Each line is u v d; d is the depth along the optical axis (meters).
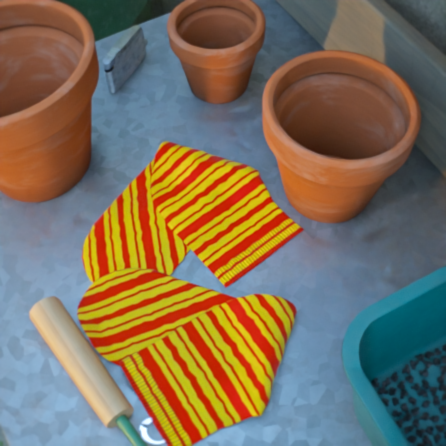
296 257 0.522
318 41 0.656
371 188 0.484
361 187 0.473
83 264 0.521
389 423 0.348
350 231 0.534
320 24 0.636
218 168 0.553
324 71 0.508
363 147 0.542
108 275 0.512
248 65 0.575
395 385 0.457
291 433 0.444
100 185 0.565
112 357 0.474
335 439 0.441
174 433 0.442
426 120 0.548
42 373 0.471
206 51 0.537
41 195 0.544
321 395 0.459
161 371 0.467
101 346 0.476
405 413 0.445
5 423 0.450
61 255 0.527
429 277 0.398
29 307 0.501
